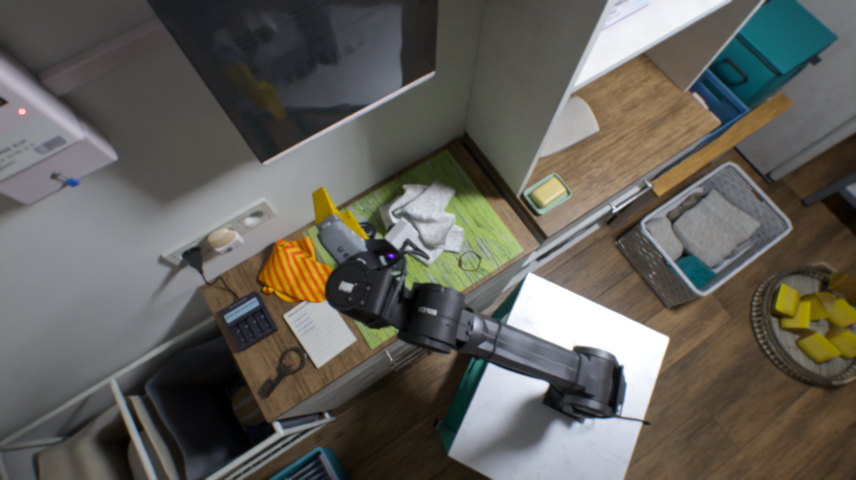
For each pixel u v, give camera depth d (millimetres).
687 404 1794
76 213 657
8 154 459
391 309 494
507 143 1007
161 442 1225
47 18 429
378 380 1756
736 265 1812
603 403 618
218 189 803
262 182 862
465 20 804
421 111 979
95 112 542
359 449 1735
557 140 1163
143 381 1356
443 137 1146
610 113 1197
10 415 1049
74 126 485
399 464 1719
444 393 1803
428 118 1022
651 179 1597
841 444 1747
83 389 1162
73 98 511
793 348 1856
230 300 1050
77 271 765
